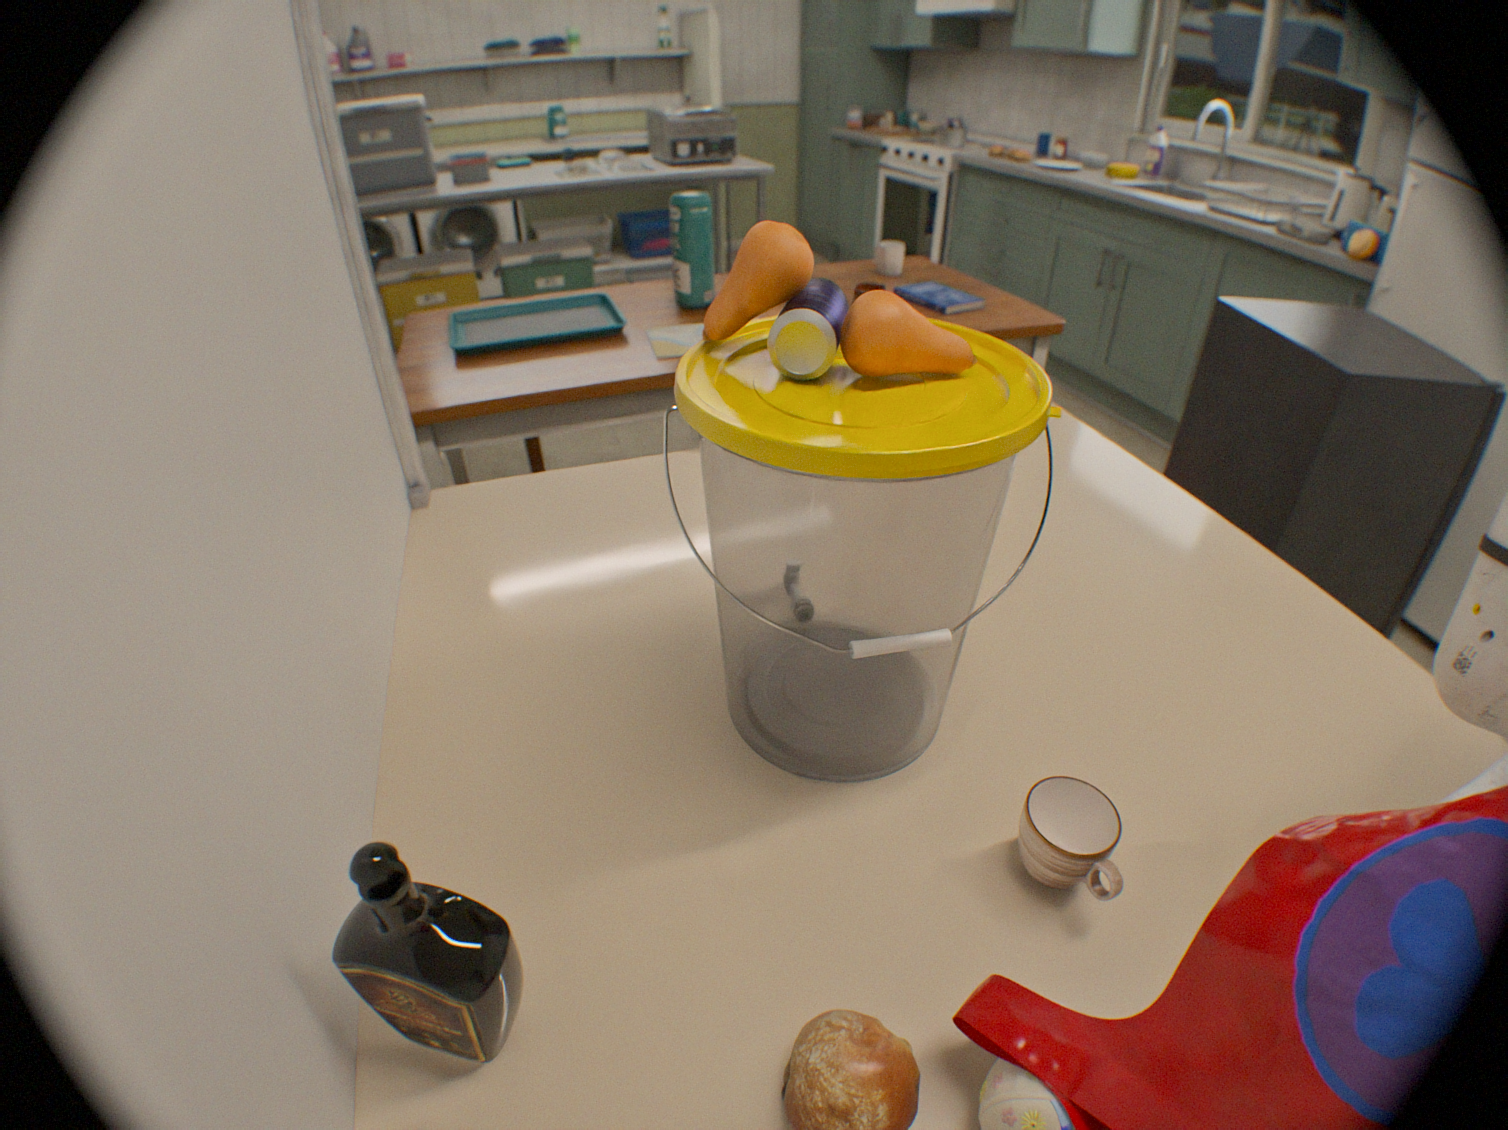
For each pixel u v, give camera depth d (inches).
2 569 10.19
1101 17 115.15
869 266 91.17
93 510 13.25
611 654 35.57
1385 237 73.94
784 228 23.55
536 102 184.76
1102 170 129.34
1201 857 26.01
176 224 18.28
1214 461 69.90
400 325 127.04
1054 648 35.57
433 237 172.88
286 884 19.08
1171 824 27.26
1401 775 28.37
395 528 41.45
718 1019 22.03
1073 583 39.80
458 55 172.12
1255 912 15.43
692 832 27.52
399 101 110.84
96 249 14.00
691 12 174.43
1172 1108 15.35
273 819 19.20
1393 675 33.32
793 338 23.67
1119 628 36.70
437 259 127.67
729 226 155.56
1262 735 30.66
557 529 44.76
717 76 172.69
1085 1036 17.60
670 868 26.31
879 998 22.47
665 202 211.02
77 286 13.19
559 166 133.02
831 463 19.51
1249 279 92.47
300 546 25.48
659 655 35.48
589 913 24.91
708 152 127.51
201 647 17.03
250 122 24.93
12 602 10.36
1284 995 13.69
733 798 28.75
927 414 22.24
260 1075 15.00
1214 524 44.64
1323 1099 12.15
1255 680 33.43
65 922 10.04
